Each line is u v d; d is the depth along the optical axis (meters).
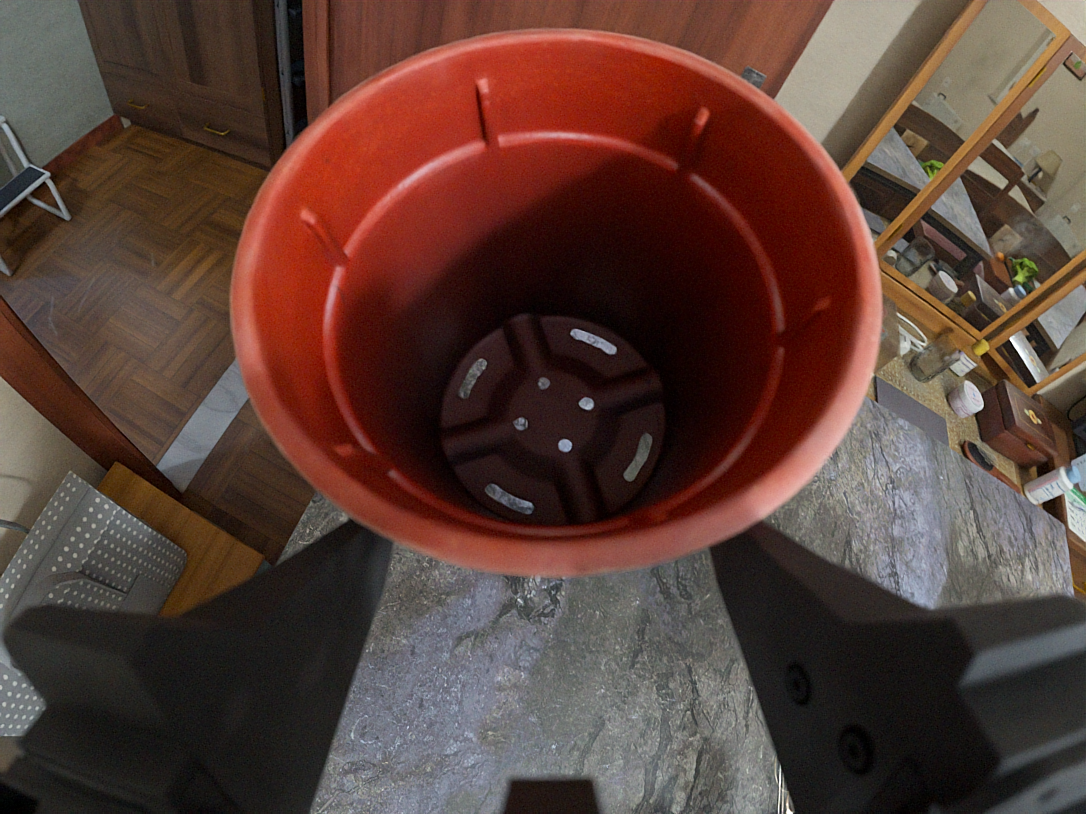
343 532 0.105
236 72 1.355
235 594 0.079
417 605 0.450
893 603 0.070
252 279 0.117
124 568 0.616
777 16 0.621
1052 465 0.938
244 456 1.285
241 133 1.572
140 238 1.513
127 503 0.812
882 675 0.058
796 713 0.079
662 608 0.501
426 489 0.142
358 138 0.145
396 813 0.360
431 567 0.470
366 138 0.148
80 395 0.726
